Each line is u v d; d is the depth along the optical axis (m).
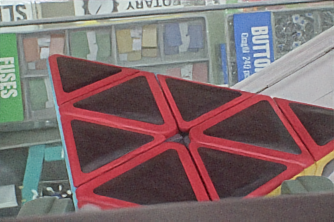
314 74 0.286
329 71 0.285
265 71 0.327
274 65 0.326
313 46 0.321
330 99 0.287
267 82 0.320
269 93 0.291
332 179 0.293
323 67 0.285
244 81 0.331
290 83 0.288
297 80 0.287
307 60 0.311
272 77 0.323
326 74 0.285
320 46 0.318
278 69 0.322
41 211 0.143
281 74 0.317
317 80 0.286
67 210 0.148
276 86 0.293
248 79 0.330
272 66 0.327
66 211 0.146
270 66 0.327
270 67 0.327
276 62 0.328
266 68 0.329
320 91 0.287
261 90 0.306
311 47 0.321
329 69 0.285
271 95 0.290
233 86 0.338
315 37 0.330
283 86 0.289
